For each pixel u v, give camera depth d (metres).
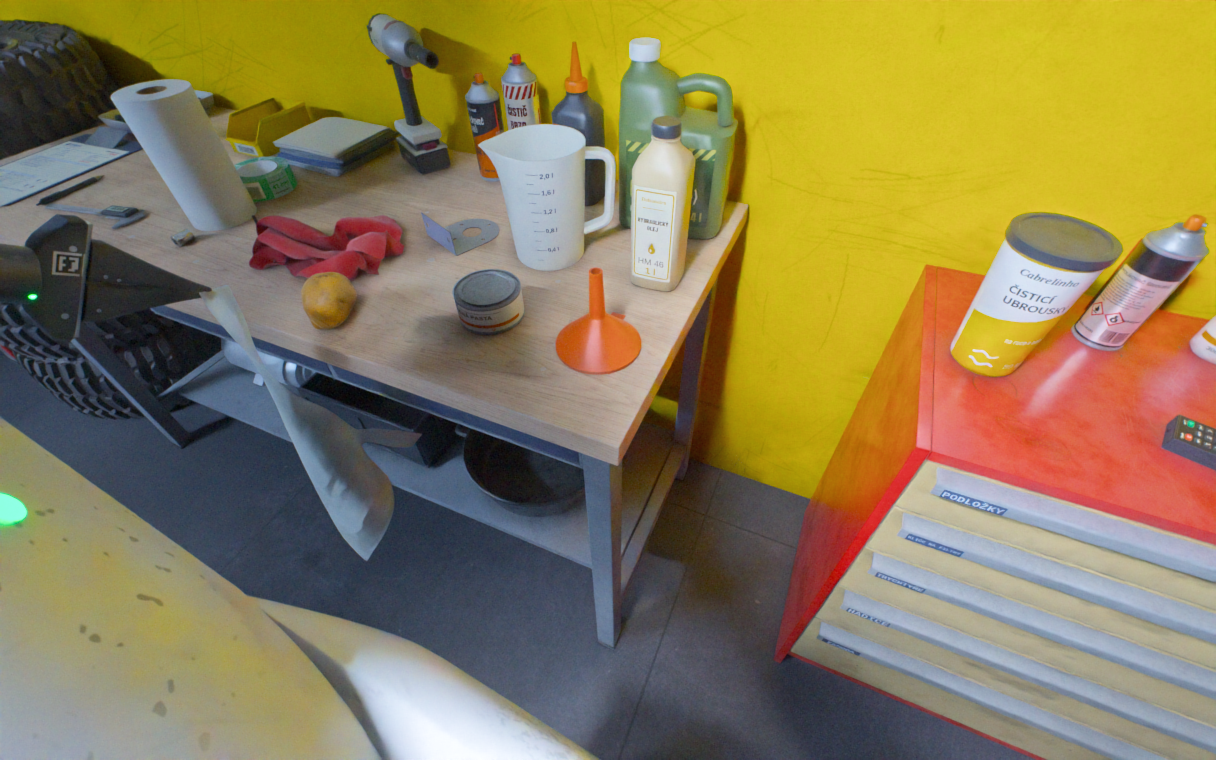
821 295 1.123
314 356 0.798
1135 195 0.799
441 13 1.047
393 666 0.102
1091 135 0.773
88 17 1.462
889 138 0.879
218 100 1.473
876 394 1.023
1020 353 0.702
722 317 1.268
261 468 1.695
